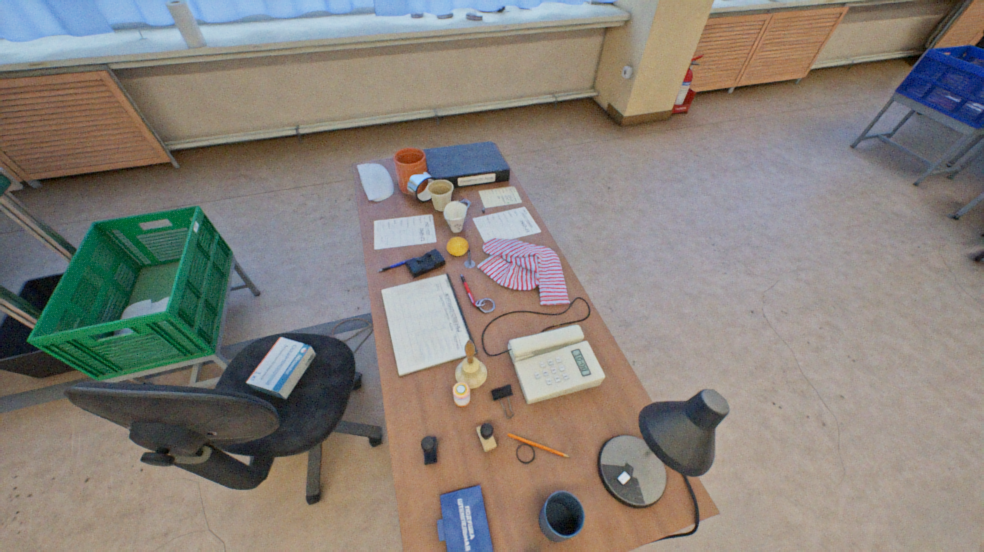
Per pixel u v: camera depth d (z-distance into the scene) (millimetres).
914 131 3411
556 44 3252
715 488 1490
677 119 3473
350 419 1638
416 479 814
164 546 1336
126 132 2536
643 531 760
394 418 898
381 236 1302
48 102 2302
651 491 789
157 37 2416
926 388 1784
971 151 3203
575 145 3144
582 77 3550
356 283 2134
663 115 3418
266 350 1322
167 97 2708
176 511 1405
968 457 1584
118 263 1618
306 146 3055
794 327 1996
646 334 1950
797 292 2153
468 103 3406
